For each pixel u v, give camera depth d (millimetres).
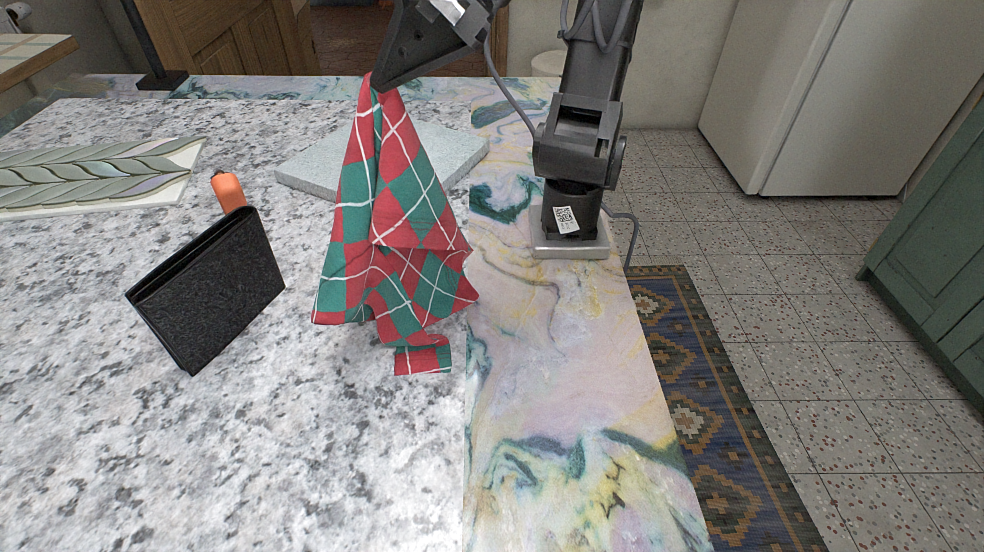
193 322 384
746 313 1550
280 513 326
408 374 406
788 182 1927
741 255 1756
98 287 478
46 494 334
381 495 335
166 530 318
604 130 413
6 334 434
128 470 346
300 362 415
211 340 408
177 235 538
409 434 368
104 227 546
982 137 1243
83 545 311
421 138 664
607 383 405
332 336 437
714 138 2218
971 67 1634
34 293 471
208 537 315
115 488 337
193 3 1419
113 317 450
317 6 3939
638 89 2329
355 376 406
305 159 620
